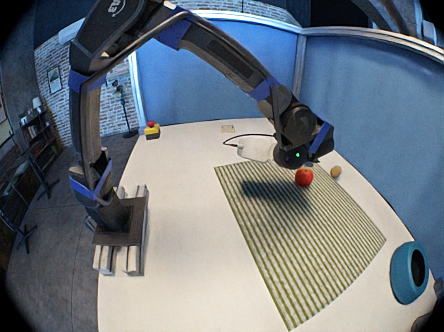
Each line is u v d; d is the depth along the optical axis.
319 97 0.714
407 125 0.268
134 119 2.716
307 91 0.789
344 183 0.480
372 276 0.201
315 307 0.186
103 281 0.208
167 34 0.113
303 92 0.834
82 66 0.098
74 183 0.170
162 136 0.730
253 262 0.289
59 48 1.119
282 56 0.727
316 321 0.162
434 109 0.136
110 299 0.180
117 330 0.128
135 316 0.168
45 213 1.022
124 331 0.132
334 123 0.653
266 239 0.329
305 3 2.513
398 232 0.271
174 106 0.793
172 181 0.482
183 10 0.095
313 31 0.523
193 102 0.795
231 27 0.585
